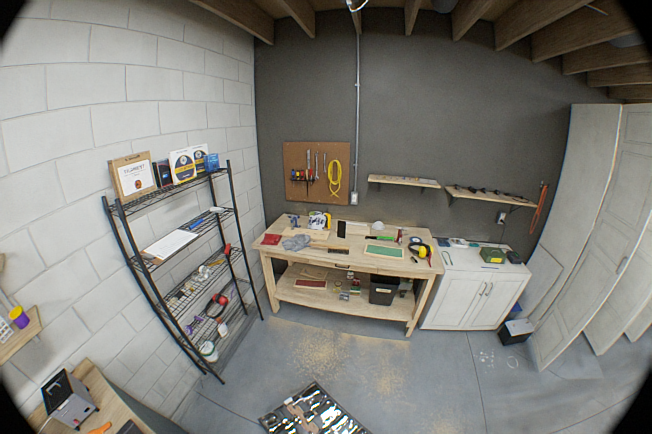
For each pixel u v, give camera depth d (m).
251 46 1.508
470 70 1.192
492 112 1.268
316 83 1.580
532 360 1.041
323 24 1.341
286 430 0.840
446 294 1.465
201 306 1.335
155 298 0.936
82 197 0.525
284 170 1.955
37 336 0.233
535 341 1.143
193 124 1.137
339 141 1.739
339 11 1.259
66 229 0.452
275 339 1.674
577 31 0.378
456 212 1.692
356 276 2.150
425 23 1.134
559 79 0.883
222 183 1.524
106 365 0.526
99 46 0.405
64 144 0.405
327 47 1.426
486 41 1.032
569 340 0.716
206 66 1.102
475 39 1.060
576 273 0.895
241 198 1.801
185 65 0.936
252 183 1.954
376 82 1.460
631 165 0.391
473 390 1.021
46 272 0.343
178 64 0.884
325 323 1.867
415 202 1.769
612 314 0.647
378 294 1.693
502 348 1.287
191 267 1.250
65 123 0.387
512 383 0.938
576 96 0.857
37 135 0.278
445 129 1.456
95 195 0.589
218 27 1.071
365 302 1.798
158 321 0.935
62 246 0.430
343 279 2.111
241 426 0.902
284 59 1.547
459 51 1.154
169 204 1.048
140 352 0.758
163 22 0.663
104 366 0.511
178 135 1.038
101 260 0.622
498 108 1.235
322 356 1.524
